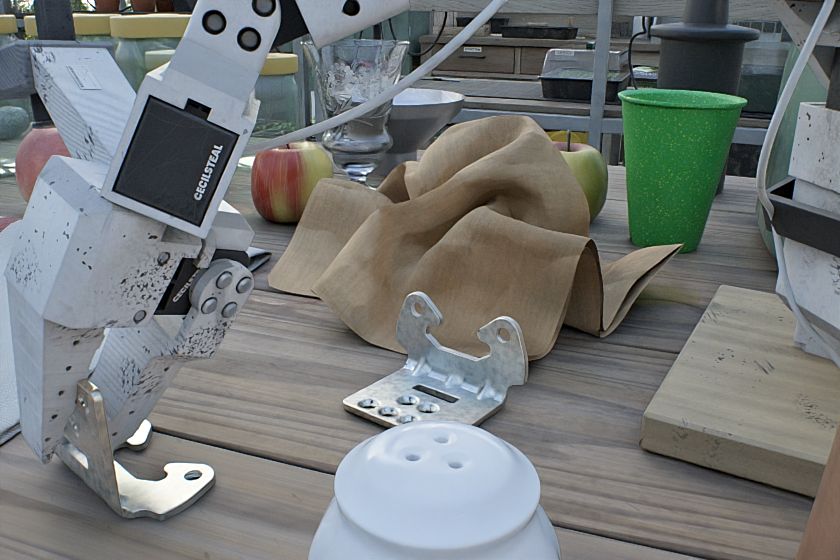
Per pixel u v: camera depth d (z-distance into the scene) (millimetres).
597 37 1744
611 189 696
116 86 252
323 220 465
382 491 169
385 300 395
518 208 400
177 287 239
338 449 289
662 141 485
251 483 267
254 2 199
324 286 383
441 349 336
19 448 285
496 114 1888
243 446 290
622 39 3753
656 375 348
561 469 278
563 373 350
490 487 169
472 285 381
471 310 386
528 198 390
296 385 336
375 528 164
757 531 244
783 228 291
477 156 422
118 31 586
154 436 295
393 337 382
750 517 251
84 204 202
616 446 292
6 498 256
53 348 217
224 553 233
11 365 337
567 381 342
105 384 260
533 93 2087
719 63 631
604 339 386
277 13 197
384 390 325
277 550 235
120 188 199
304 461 281
